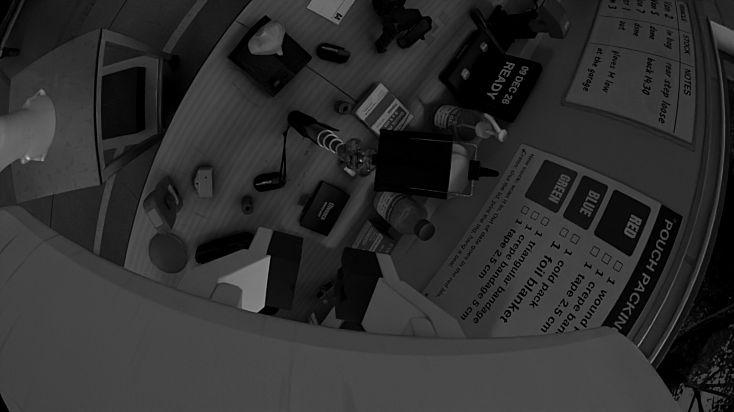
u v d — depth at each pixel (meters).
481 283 0.503
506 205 0.534
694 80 0.212
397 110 0.583
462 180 0.548
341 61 0.508
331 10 0.464
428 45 0.576
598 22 0.455
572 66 0.511
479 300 0.490
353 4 0.476
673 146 0.269
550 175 0.478
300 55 0.438
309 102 0.530
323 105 0.544
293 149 0.555
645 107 0.326
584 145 0.438
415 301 0.071
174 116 0.422
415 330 0.059
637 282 0.273
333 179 0.616
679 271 0.232
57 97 0.268
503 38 0.628
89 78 0.314
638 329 0.243
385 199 0.632
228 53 0.423
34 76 0.180
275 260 0.072
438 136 0.208
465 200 0.629
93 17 0.558
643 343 0.242
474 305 0.493
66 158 0.341
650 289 0.249
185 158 0.463
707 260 0.219
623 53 0.383
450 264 0.579
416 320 0.062
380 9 0.493
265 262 0.069
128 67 0.701
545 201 0.467
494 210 0.552
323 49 0.485
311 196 0.610
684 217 0.230
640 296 0.260
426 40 0.569
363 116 0.559
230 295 0.050
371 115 0.563
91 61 0.299
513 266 0.467
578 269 0.367
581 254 0.373
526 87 0.552
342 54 0.495
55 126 0.291
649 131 0.317
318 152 0.579
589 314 0.320
